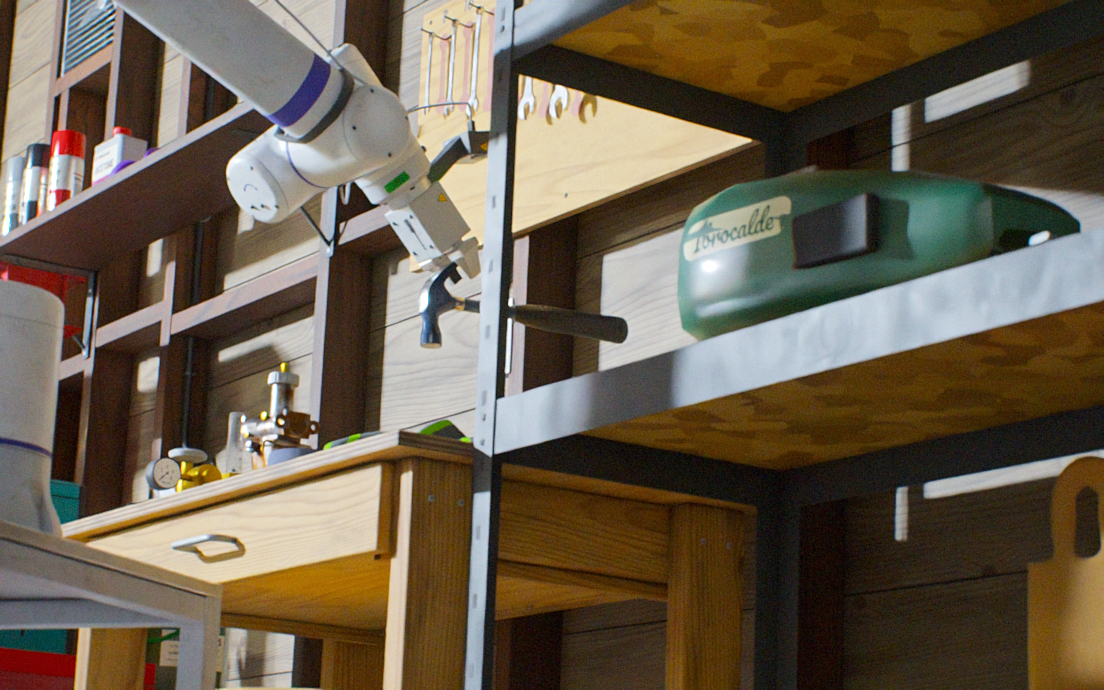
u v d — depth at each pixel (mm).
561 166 3464
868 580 2935
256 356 4421
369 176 3112
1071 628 2251
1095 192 2725
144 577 2512
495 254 2715
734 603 2921
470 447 2702
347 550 2745
